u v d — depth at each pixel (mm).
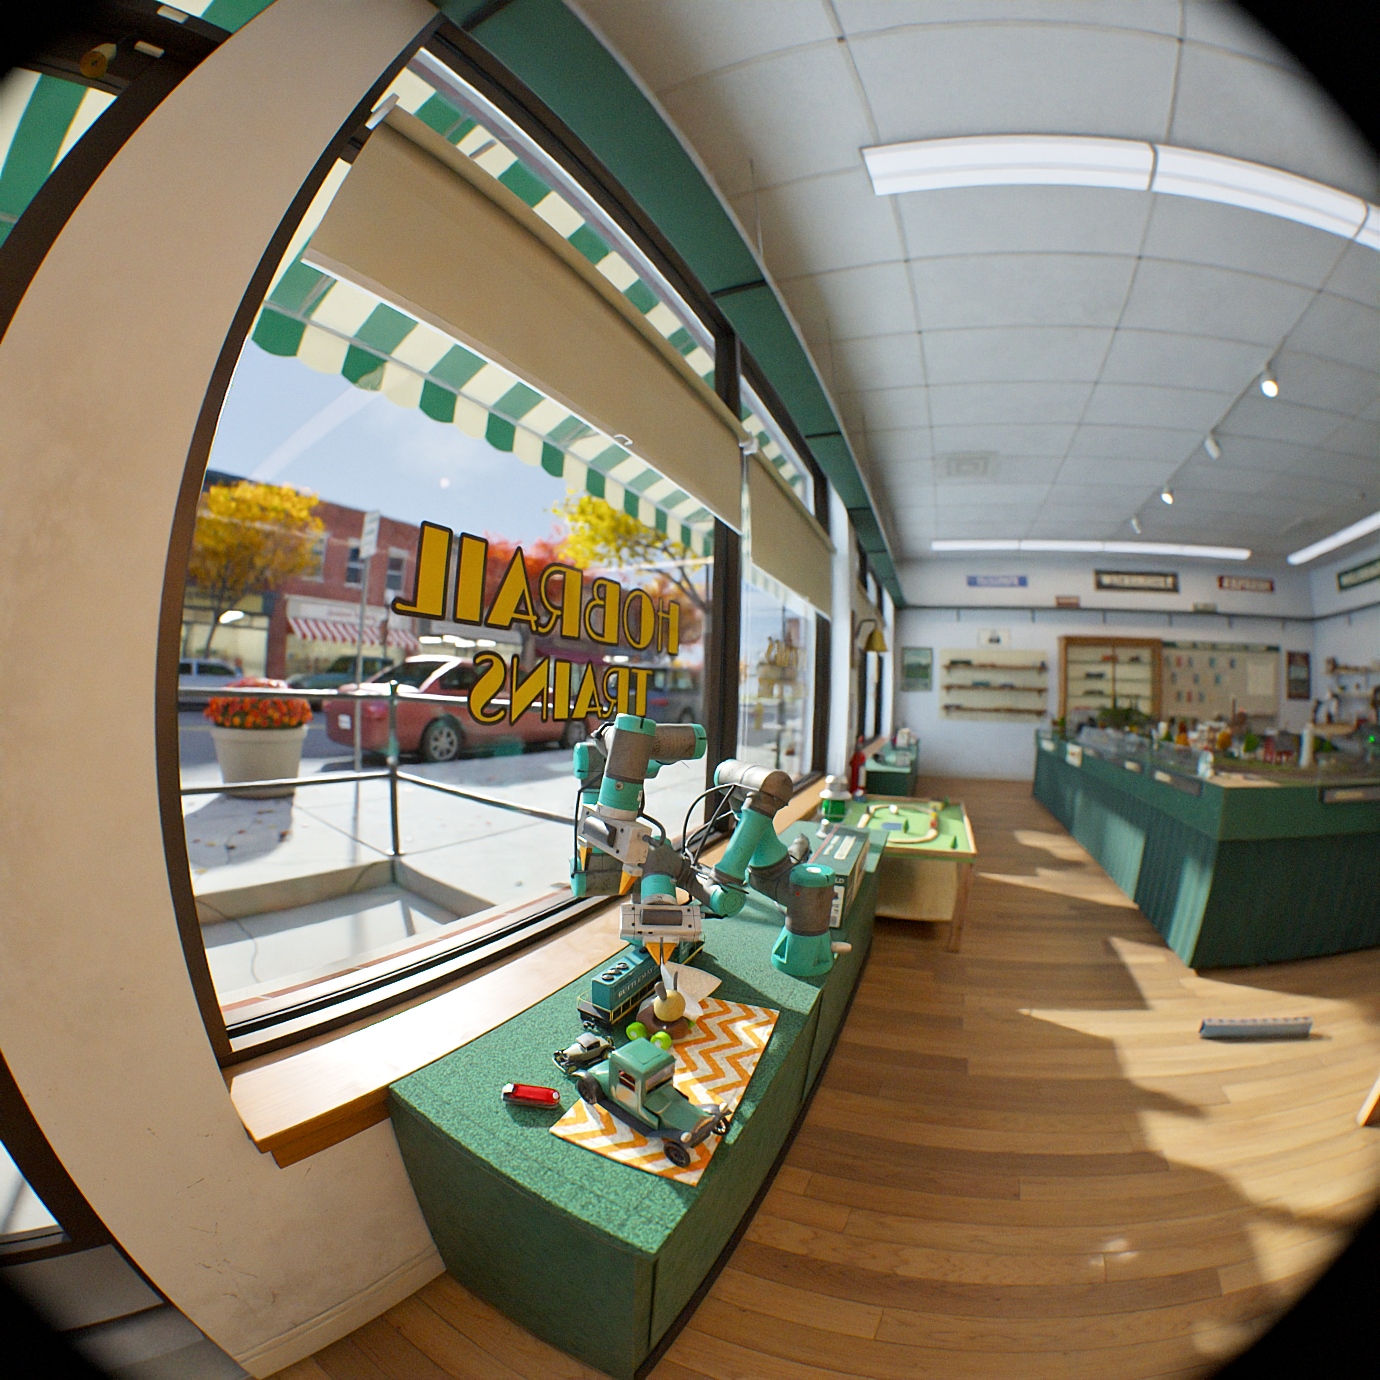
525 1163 413
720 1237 523
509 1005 757
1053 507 4377
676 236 1162
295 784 2092
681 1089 569
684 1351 373
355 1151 456
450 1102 497
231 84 197
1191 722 4839
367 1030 609
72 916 240
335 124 351
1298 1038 528
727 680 1973
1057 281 1581
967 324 2139
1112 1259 307
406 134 525
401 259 618
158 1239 161
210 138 223
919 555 6927
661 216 1081
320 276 1414
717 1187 472
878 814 2794
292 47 224
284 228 444
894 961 1880
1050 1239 437
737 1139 473
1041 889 2425
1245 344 1255
